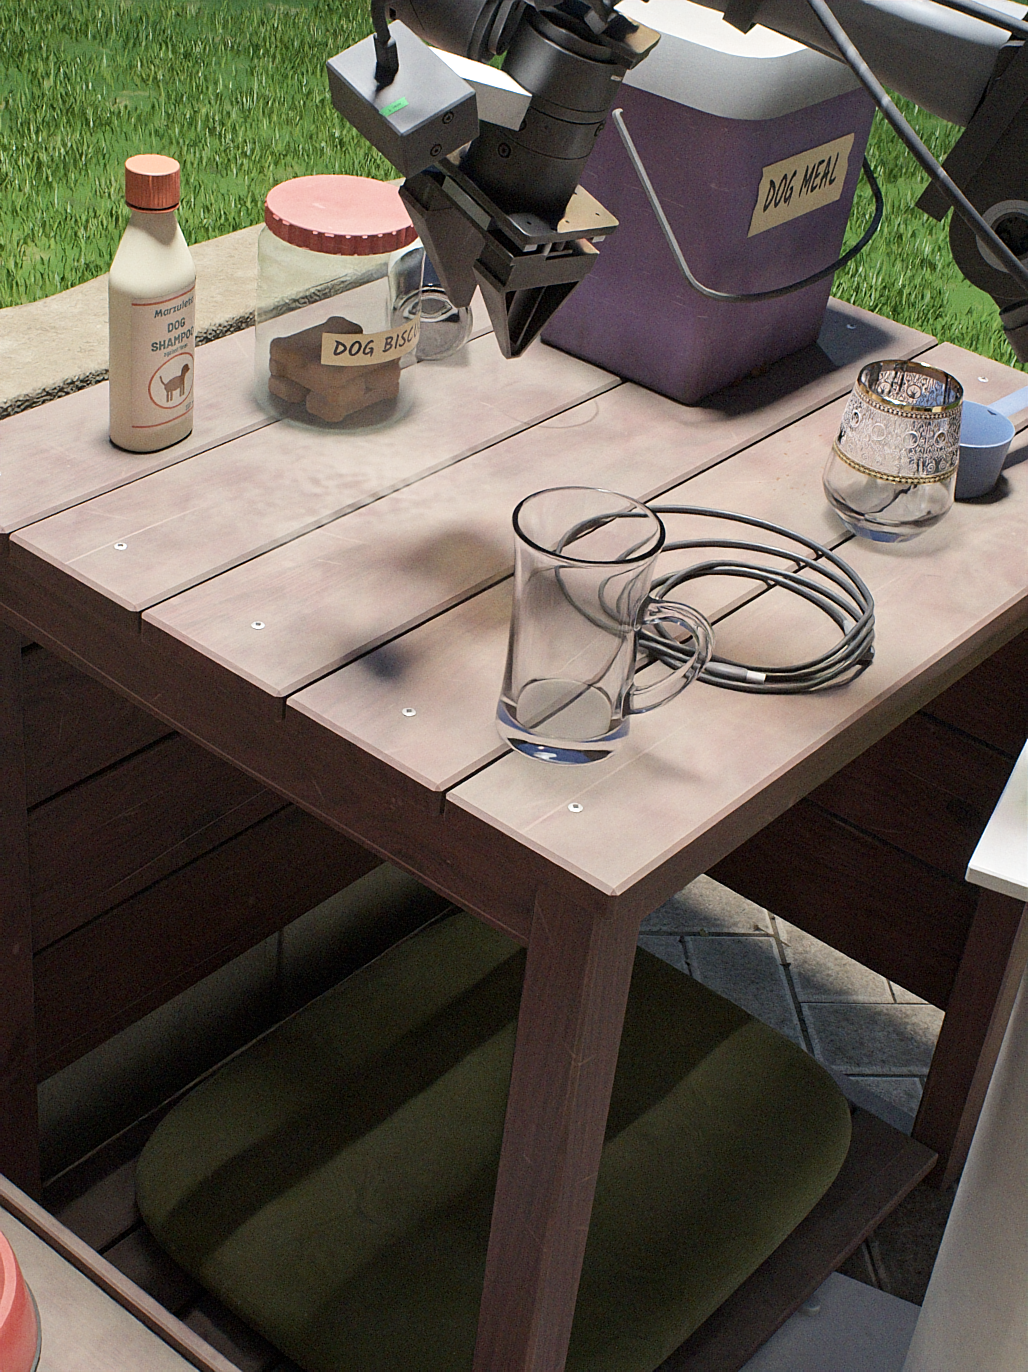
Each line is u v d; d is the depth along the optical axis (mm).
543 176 1146
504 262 1155
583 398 1518
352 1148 1759
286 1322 1618
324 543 1314
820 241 1549
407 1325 1612
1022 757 1247
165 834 1711
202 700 1277
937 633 1296
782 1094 1853
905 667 1261
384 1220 1697
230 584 1265
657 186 1449
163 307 1335
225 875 1802
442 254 1224
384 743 1148
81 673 1548
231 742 1274
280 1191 1710
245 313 1563
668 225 1422
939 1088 1876
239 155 3845
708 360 1502
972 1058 1838
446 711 1178
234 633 1222
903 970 1912
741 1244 1716
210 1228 1676
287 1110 1784
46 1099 1785
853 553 1367
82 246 3419
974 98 1034
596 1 1061
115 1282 1465
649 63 1390
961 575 1357
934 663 1275
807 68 1385
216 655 1204
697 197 1432
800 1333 1763
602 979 1140
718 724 1193
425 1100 1813
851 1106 1943
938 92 1039
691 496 1409
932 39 1027
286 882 1880
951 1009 1832
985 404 1568
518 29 1119
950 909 1850
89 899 1670
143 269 1318
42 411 1421
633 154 1415
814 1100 1853
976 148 1032
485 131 1148
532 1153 1218
